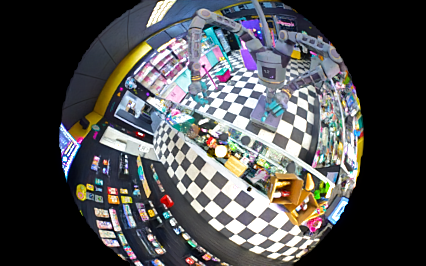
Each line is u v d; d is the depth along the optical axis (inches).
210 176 63.15
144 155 129.97
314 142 28.76
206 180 63.26
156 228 21.55
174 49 75.31
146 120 149.95
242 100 74.94
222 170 24.64
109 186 19.61
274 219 28.54
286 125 48.86
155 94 103.89
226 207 48.04
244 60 77.39
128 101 141.43
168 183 69.67
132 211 20.80
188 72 104.25
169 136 106.73
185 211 48.75
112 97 54.23
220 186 56.70
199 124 35.60
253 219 35.74
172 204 44.57
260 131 57.92
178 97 115.52
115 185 24.43
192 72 19.25
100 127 39.49
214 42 100.55
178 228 27.33
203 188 61.60
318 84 27.58
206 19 7.19
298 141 40.70
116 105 64.13
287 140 45.62
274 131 48.01
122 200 20.71
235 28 11.03
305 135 38.35
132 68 57.09
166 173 82.02
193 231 32.66
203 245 22.87
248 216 38.45
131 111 137.13
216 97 92.33
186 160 79.40
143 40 38.98
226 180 56.64
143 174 48.56
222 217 45.38
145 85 85.39
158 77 93.09
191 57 15.47
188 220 41.06
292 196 9.43
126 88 65.96
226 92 88.40
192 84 21.63
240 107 73.25
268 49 16.24
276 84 25.04
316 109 31.79
